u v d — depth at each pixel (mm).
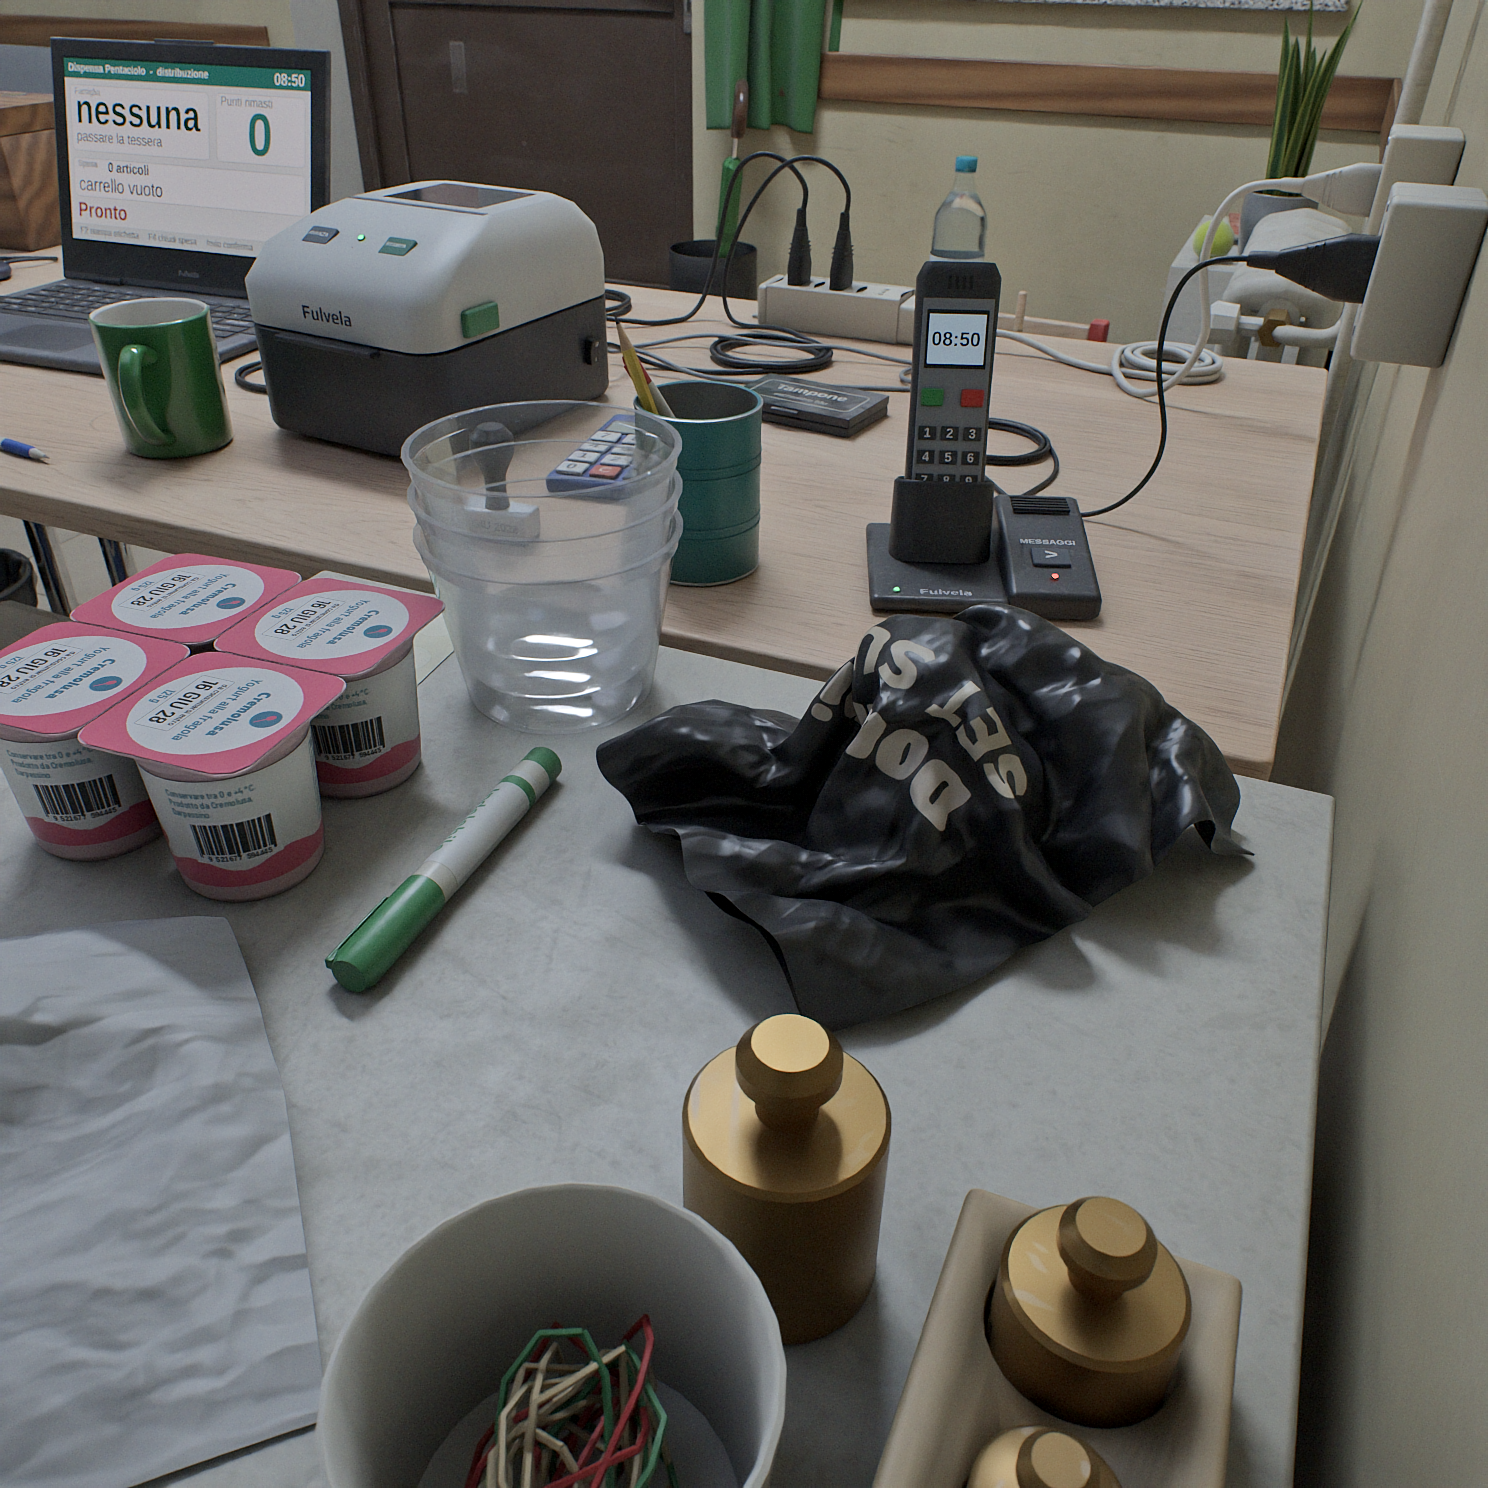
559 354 956
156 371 867
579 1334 253
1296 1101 366
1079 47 2456
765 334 1168
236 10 3154
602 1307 284
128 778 442
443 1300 265
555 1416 254
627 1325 285
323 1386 230
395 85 3301
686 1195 297
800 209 1169
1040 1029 389
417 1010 393
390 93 3319
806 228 1180
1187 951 419
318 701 423
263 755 396
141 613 476
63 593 1907
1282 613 717
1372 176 899
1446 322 665
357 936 399
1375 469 912
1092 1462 222
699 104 2808
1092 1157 348
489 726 533
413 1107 361
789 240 2880
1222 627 702
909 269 2803
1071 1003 399
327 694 427
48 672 438
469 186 972
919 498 732
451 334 847
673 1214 262
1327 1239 410
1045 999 400
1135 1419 257
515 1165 344
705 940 422
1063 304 2709
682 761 455
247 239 1222
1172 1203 336
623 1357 255
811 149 2759
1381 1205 350
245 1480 274
